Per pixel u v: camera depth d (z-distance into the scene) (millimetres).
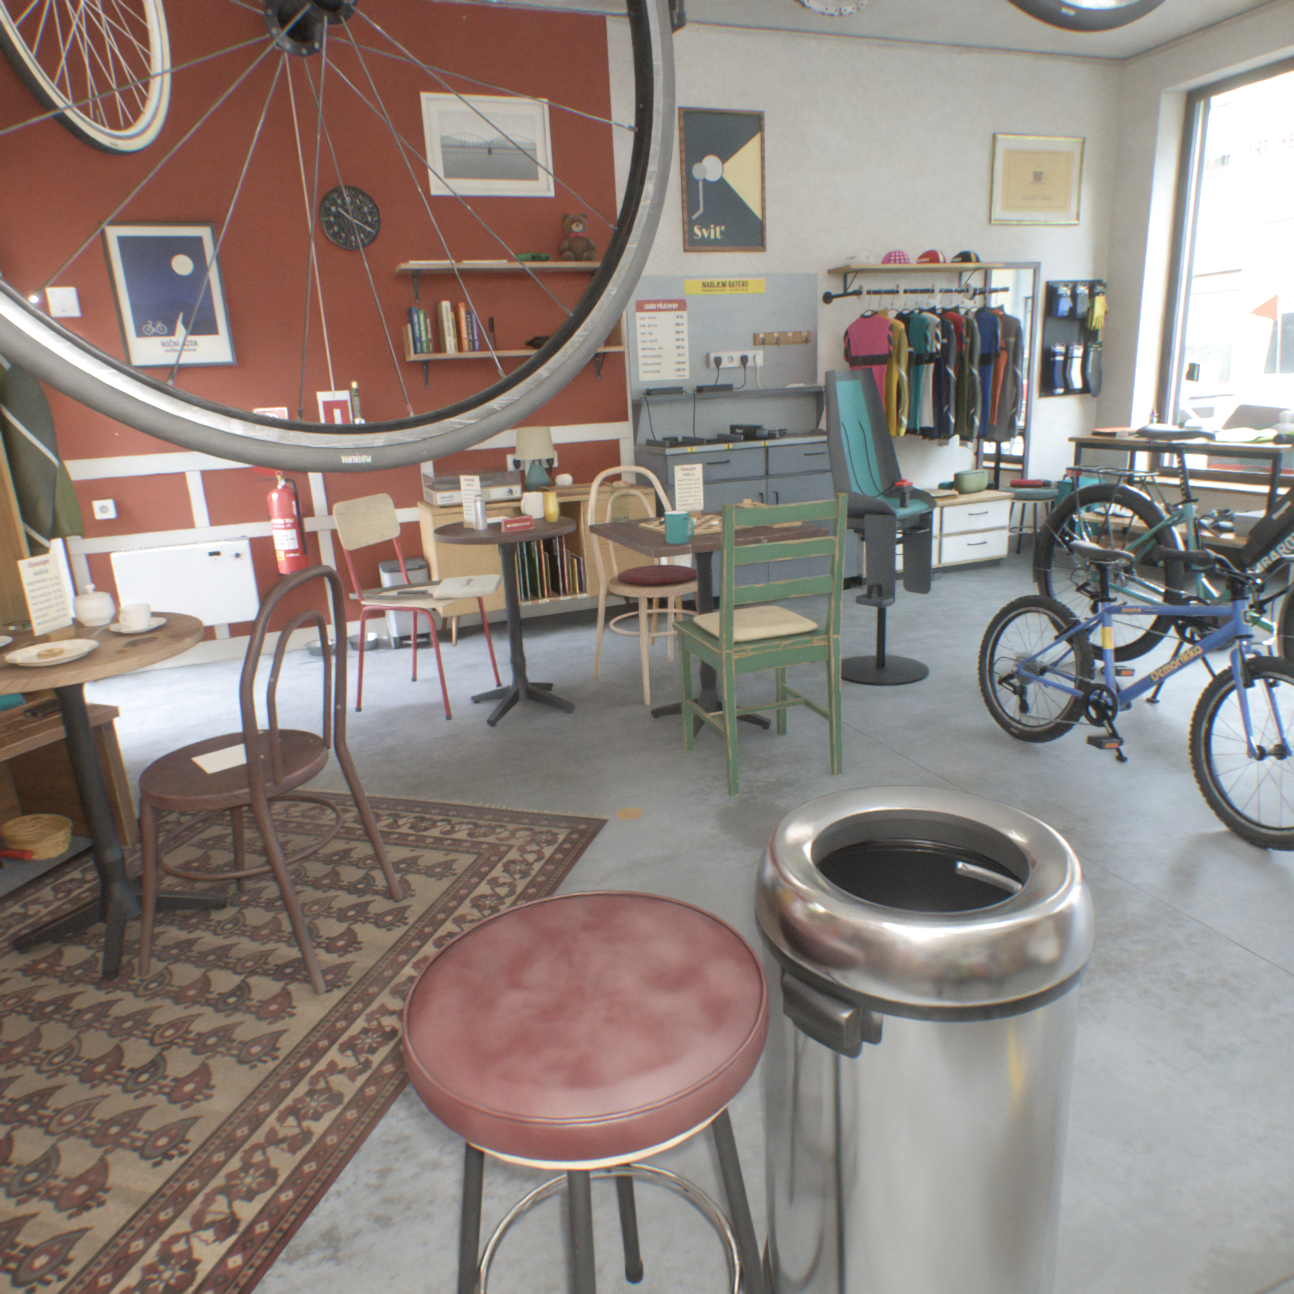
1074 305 6016
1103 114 5839
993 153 5610
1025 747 3139
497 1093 836
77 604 2245
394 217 4512
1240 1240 1368
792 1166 1161
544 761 3236
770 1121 1216
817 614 4982
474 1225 1076
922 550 3860
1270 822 2561
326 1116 1689
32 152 3946
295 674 4405
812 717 3512
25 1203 1537
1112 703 2837
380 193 4465
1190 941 2065
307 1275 1391
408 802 2959
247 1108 1718
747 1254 1062
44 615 2120
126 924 2268
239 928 2304
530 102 4592
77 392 634
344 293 4512
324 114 4302
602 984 967
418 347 4546
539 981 977
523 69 4563
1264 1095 1630
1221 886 2269
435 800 2975
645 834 2680
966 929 965
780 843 1157
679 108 4864
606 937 1048
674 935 1047
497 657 4506
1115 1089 1661
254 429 703
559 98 4655
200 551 4476
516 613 3661
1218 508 5376
